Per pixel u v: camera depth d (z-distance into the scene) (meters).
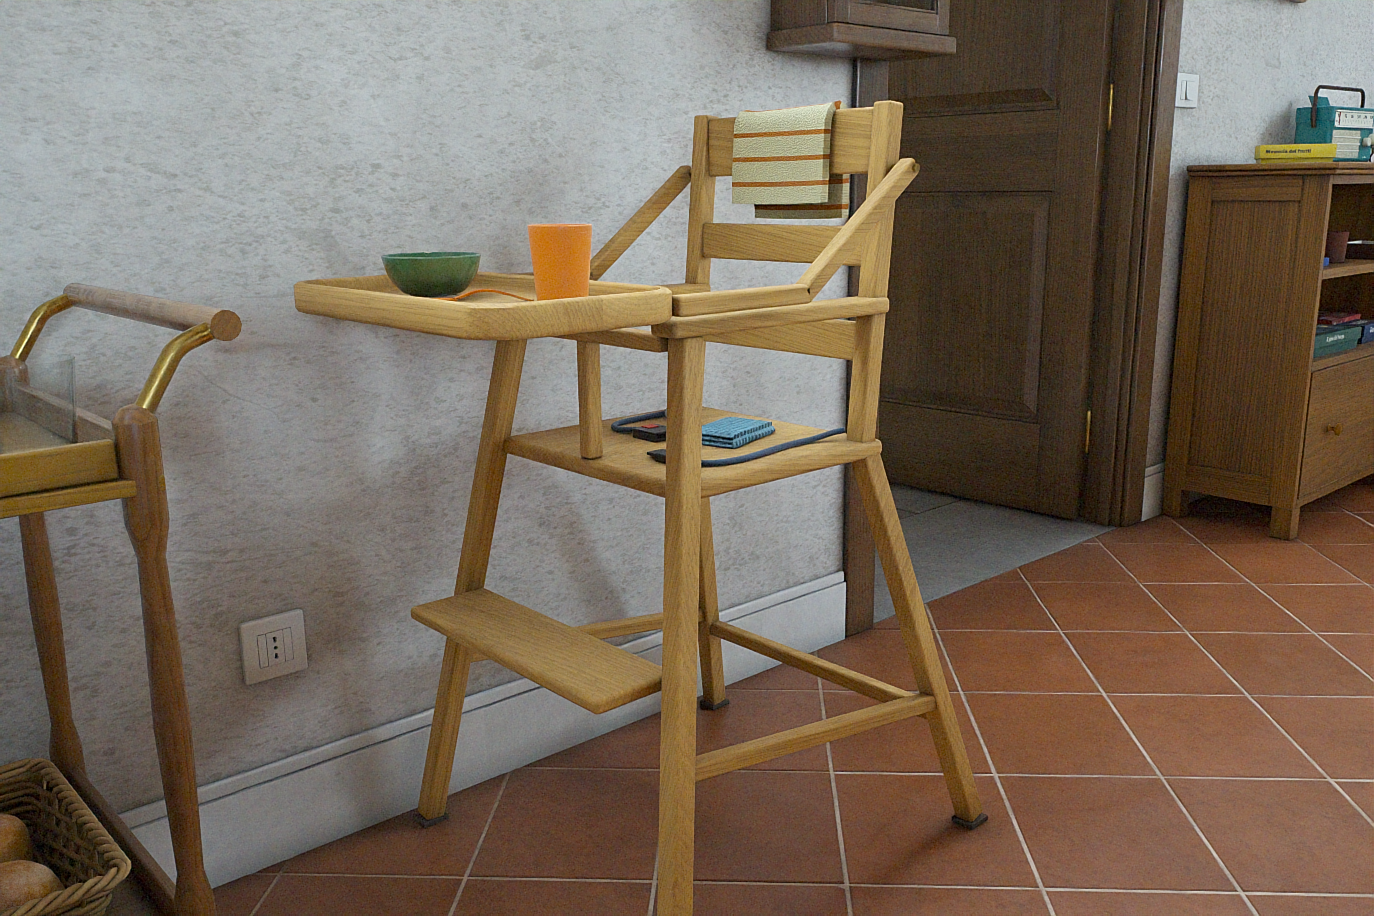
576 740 1.902
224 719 1.509
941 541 2.963
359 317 1.221
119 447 0.926
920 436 3.418
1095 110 2.875
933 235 3.274
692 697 1.283
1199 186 2.953
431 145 1.571
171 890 1.085
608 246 1.645
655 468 1.372
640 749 1.885
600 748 1.890
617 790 1.758
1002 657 2.234
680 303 1.206
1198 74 2.952
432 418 1.641
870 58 2.087
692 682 1.283
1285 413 2.888
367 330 1.553
